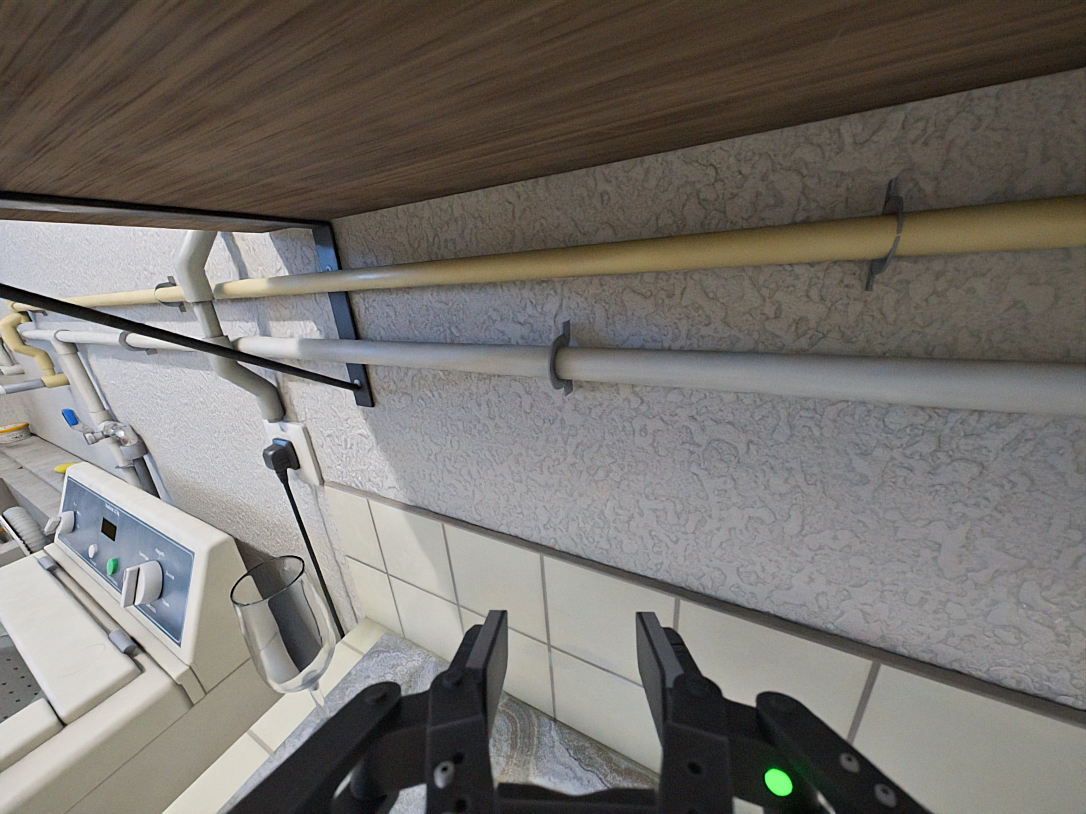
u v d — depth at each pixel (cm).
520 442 29.3
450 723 7.9
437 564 38.5
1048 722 18.2
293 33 7.8
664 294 20.8
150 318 53.7
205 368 50.9
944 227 13.4
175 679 42.9
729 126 15.2
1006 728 19.1
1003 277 14.8
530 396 27.4
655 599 26.8
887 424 18.1
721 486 23.0
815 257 15.6
